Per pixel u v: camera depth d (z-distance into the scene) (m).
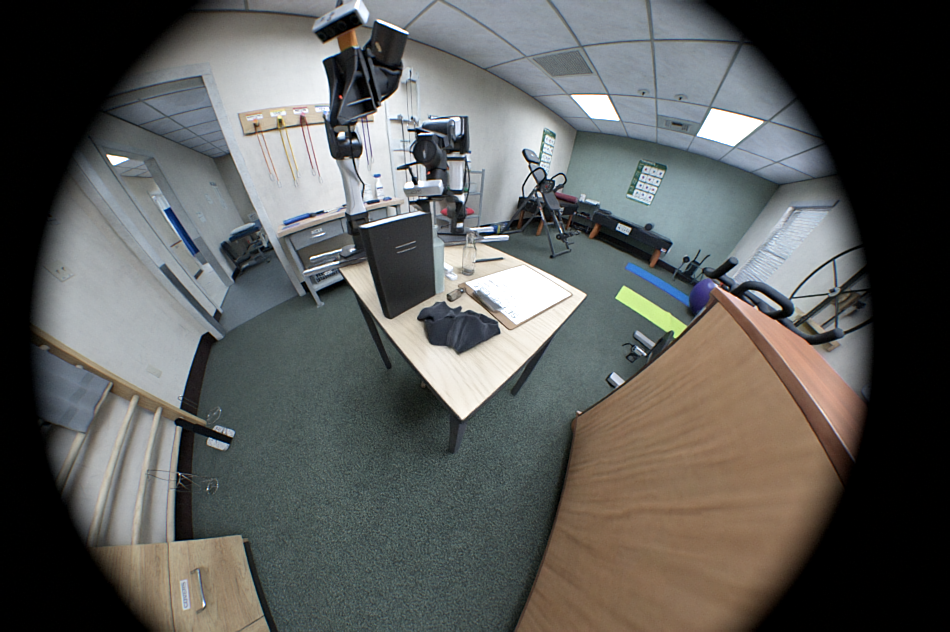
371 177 1.581
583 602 0.240
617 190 3.051
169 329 0.818
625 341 1.437
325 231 1.323
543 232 3.552
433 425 0.984
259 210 1.096
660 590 0.134
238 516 0.522
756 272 1.150
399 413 1.023
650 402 0.440
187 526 0.382
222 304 1.778
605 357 1.311
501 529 0.638
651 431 0.389
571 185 3.774
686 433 0.276
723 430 0.193
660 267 3.074
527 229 3.596
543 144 2.644
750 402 0.158
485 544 0.597
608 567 0.261
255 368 1.155
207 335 1.230
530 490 0.750
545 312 0.480
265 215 1.153
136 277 0.576
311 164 1.137
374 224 0.301
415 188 0.349
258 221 2.997
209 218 1.799
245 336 1.386
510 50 0.910
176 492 0.431
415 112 1.349
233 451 0.733
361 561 0.520
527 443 0.913
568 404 1.059
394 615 0.384
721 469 0.166
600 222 3.301
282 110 0.748
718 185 1.531
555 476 0.785
